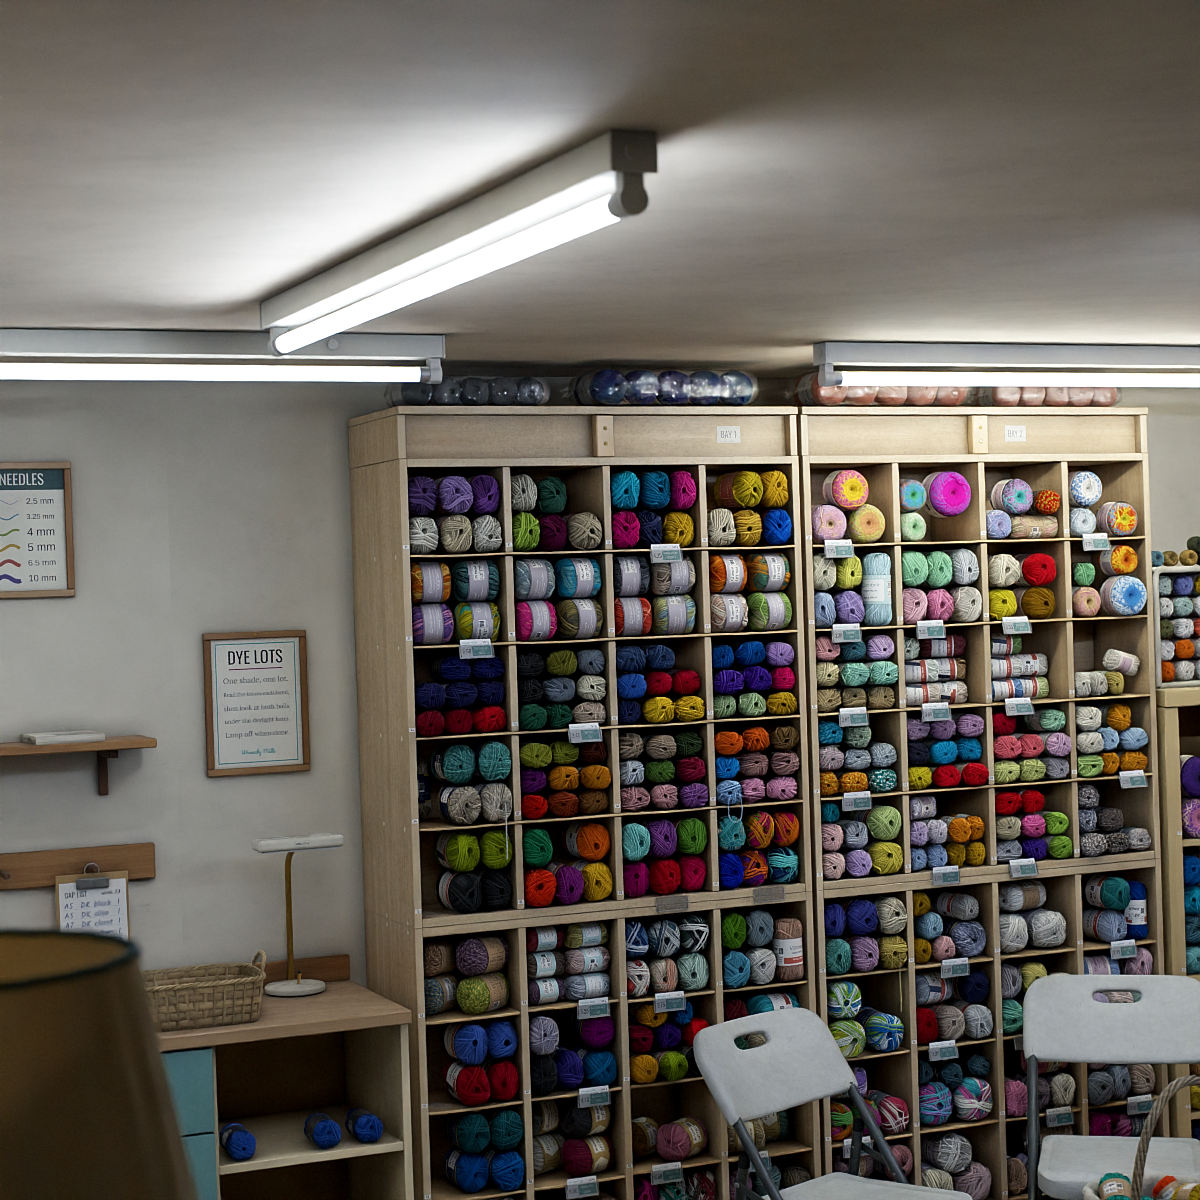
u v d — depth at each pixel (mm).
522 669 5110
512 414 5107
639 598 5255
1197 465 6319
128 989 1458
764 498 5368
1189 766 5810
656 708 5216
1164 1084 5794
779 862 5370
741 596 5345
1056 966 5778
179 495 5177
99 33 2062
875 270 3820
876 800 5611
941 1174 5541
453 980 5125
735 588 5335
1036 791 5654
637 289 3964
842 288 4042
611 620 5193
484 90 2349
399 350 4521
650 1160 5312
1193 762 5814
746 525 5345
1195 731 6186
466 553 5175
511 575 5097
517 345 4808
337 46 2140
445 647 5027
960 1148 5560
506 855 5083
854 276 3887
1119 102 2513
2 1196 1349
